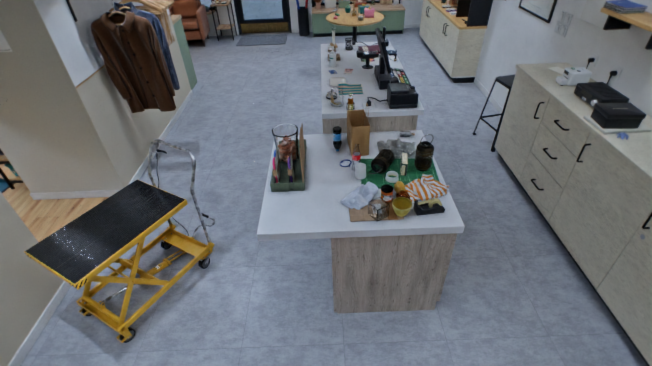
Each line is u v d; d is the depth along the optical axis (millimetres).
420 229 1824
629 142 2083
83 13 2783
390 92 2437
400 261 1994
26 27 2402
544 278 2446
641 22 2124
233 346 2142
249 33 7212
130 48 2873
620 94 2378
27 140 2922
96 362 2093
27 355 2140
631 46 2430
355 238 1875
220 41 6874
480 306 2296
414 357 2056
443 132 3986
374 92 2727
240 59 6051
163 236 2718
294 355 2088
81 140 2933
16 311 2092
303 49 6349
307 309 2319
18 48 2483
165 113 4128
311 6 6893
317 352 2097
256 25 7078
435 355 2061
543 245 2673
